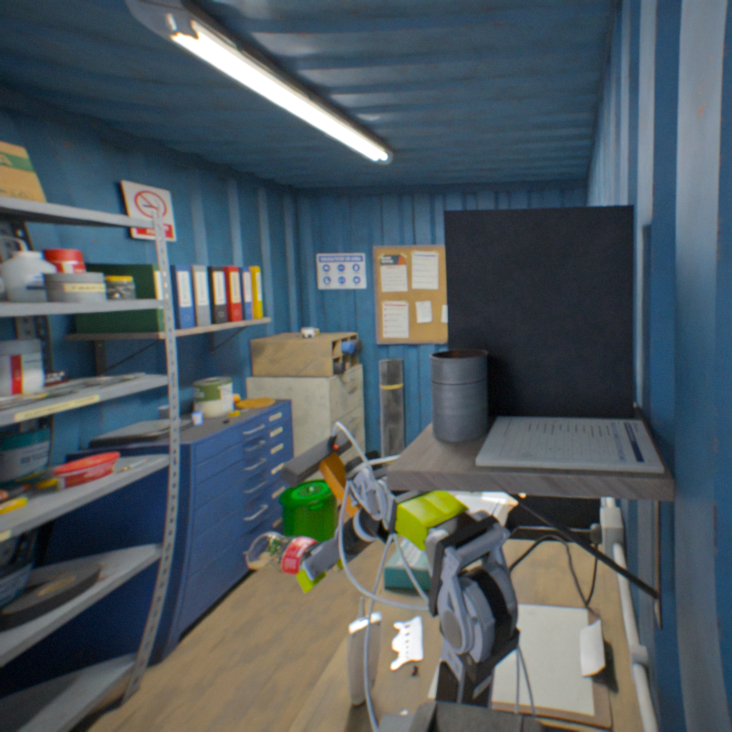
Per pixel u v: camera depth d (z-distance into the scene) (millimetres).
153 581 2207
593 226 652
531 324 670
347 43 1412
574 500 1577
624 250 651
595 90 1783
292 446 2871
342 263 3635
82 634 2236
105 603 2225
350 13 1296
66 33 1642
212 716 1967
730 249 334
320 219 3638
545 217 656
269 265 3333
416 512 575
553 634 962
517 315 671
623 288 655
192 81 1745
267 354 3112
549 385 675
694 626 432
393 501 597
